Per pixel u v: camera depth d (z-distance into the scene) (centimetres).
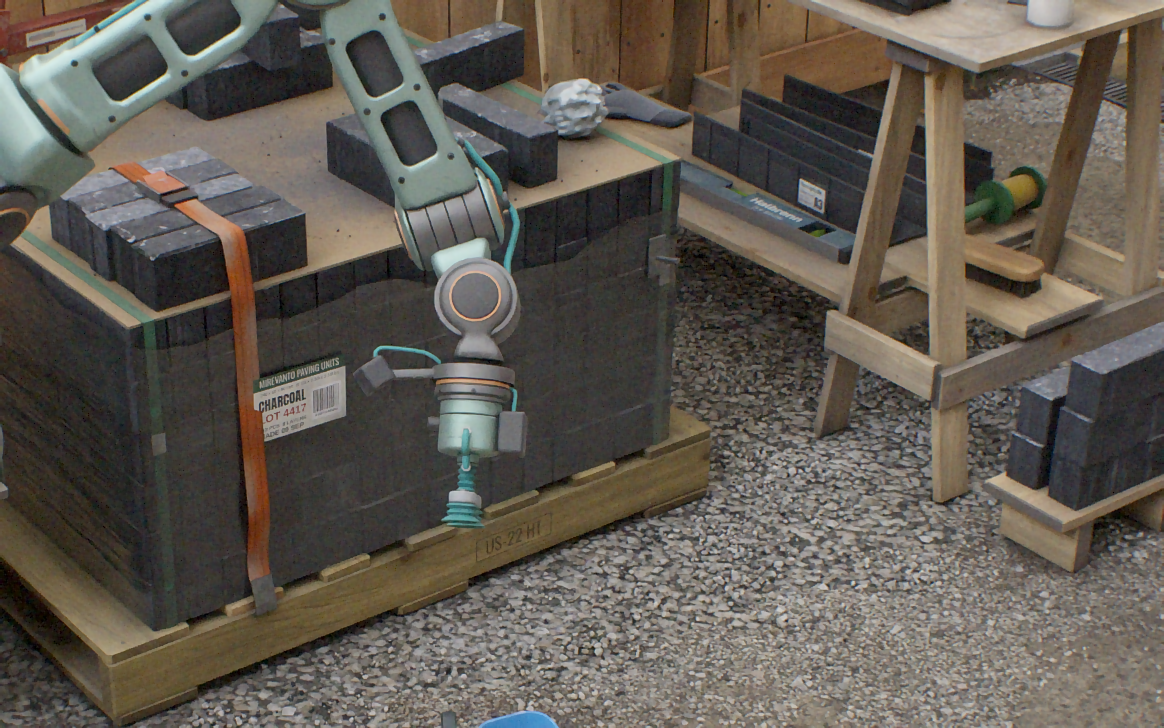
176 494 330.0
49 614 361.9
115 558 341.3
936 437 383.5
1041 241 413.6
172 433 324.9
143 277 316.5
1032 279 390.0
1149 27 383.7
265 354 328.6
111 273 324.6
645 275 364.4
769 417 414.4
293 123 373.2
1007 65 557.0
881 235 385.4
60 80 195.8
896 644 354.3
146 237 318.2
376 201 346.7
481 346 200.9
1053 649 352.1
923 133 433.8
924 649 353.1
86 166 201.7
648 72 497.9
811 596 365.7
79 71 195.7
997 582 368.1
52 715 343.5
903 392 422.2
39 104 196.1
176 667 341.3
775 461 400.8
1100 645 352.7
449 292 201.3
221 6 195.5
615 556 377.0
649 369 374.1
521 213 344.7
